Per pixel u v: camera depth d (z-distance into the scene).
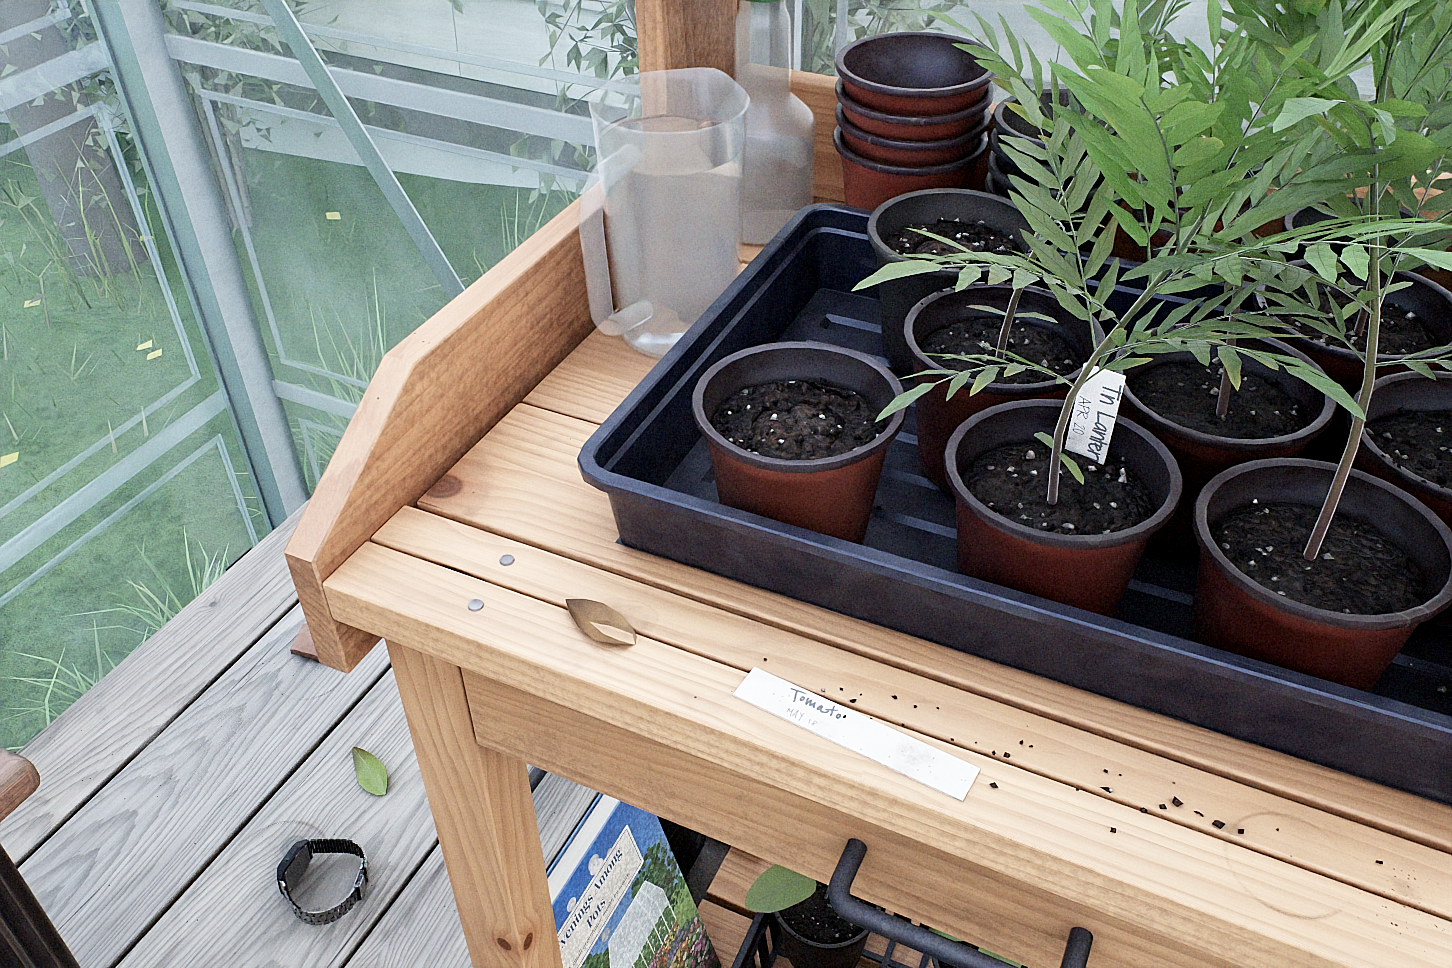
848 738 0.486
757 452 0.521
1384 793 0.466
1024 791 0.468
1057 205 0.420
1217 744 0.484
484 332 0.626
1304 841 0.451
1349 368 0.556
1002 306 0.603
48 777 1.074
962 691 0.506
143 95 1.122
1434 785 0.455
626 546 0.575
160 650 1.185
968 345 0.581
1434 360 0.408
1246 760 0.478
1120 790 0.468
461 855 0.717
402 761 1.080
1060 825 0.456
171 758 1.087
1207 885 0.437
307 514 0.562
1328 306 0.601
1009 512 0.492
